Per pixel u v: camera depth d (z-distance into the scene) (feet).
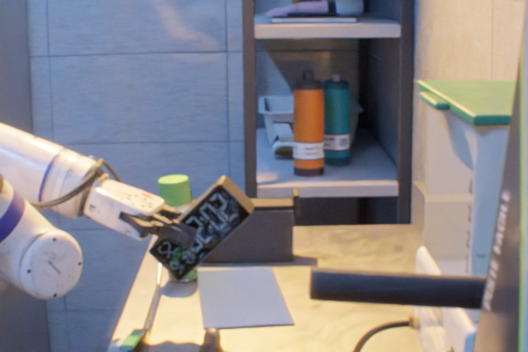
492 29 4.404
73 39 9.568
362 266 5.565
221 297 5.018
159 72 9.658
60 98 9.709
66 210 4.355
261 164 7.746
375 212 9.128
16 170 4.317
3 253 3.835
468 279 1.797
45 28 9.539
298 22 6.983
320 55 9.633
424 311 3.069
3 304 8.475
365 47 9.387
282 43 9.601
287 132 7.832
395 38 7.581
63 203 4.330
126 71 9.652
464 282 1.789
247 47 6.679
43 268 3.907
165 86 9.693
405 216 6.978
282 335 4.491
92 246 10.085
